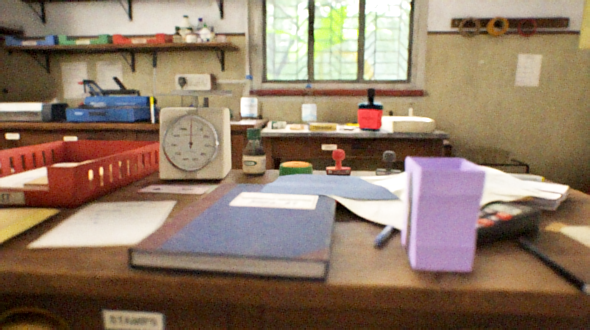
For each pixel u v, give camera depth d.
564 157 2.592
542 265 0.435
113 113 2.179
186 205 0.677
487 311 0.385
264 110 2.692
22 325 0.454
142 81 2.721
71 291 0.417
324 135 2.092
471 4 2.473
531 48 2.490
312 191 0.681
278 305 0.444
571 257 0.456
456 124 2.609
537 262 0.443
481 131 2.604
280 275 0.407
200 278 0.404
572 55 2.478
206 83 2.640
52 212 0.606
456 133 2.619
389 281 0.398
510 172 2.384
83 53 2.719
